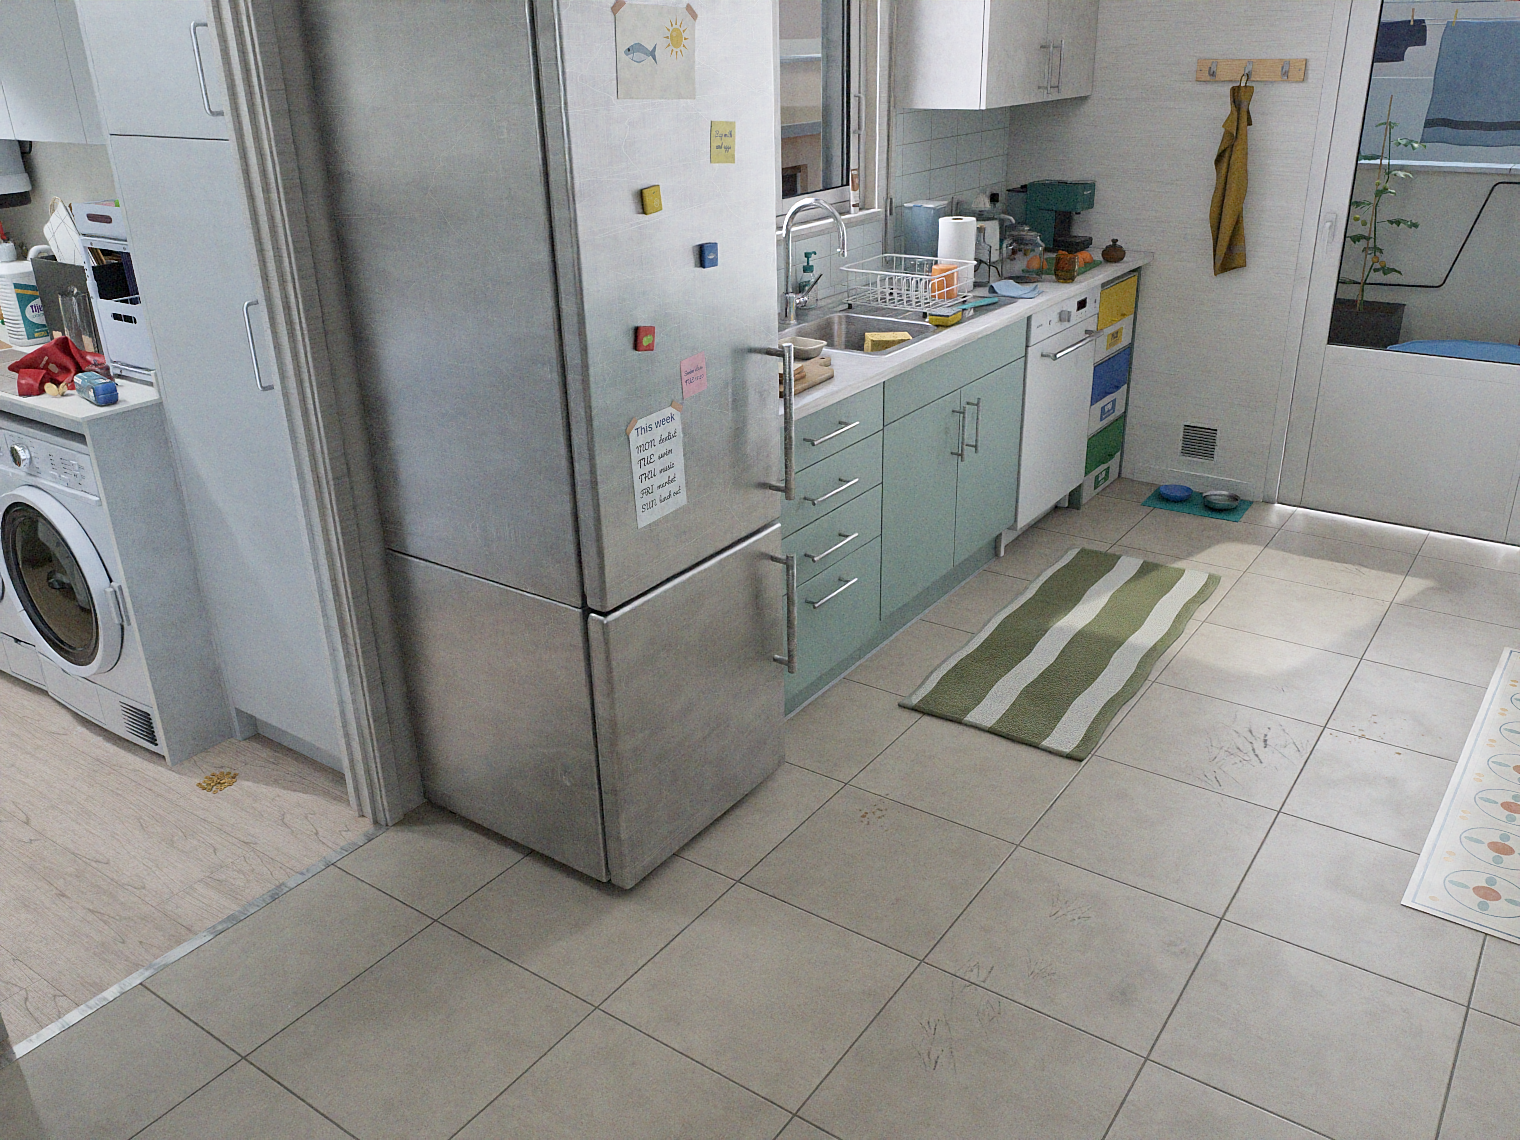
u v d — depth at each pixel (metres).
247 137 2.314
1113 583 4.033
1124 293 4.577
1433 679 3.416
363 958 2.468
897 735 3.204
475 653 2.603
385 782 2.836
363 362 2.491
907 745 3.158
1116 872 2.668
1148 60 4.410
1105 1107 2.090
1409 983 2.343
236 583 2.982
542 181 2.052
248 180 2.355
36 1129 2.094
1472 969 2.374
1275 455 4.617
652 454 2.337
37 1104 2.144
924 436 3.462
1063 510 4.665
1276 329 4.465
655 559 2.414
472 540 2.480
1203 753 3.095
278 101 2.270
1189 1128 2.046
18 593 3.242
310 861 2.763
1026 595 3.951
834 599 3.231
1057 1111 2.084
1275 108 4.226
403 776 2.897
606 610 2.328
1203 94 4.343
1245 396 4.608
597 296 2.124
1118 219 4.660
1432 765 3.024
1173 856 2.715
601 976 2.406
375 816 2.887
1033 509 4.242
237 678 3.142
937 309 3.591
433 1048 2.244
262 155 2.306
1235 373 4.601
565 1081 2.166
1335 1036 2.225
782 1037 2.250
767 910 2.577
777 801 2.941
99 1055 2.245
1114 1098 2.107
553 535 2.333
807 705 3.356
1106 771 3.029
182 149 2.514
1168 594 3.942
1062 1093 2.119
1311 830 2.792
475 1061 2.213
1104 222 4.694
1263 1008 2.292
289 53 2.283
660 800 2.604
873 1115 2.084
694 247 2.311
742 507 2.626
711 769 2.743
